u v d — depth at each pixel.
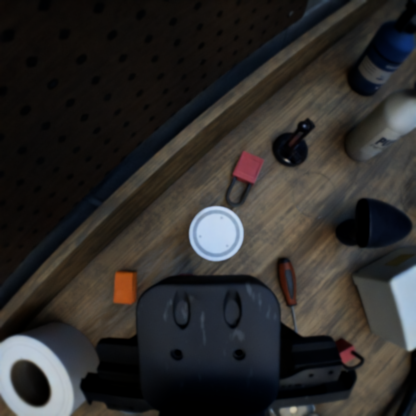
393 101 0.309
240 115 0.442
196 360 0.082
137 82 0.221
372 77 0.417
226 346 0.082
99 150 0.259
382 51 0.357
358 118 0.471
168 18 0.183
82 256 0.401
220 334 0.082
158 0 0.161
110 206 0.364
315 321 0.418
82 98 0.188
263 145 0.471
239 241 0.333
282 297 0.428
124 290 0.417
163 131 0.386
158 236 0.454
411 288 0.306
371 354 0.401
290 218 0.448
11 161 0.177
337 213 0.445
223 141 0.475
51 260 0.356
